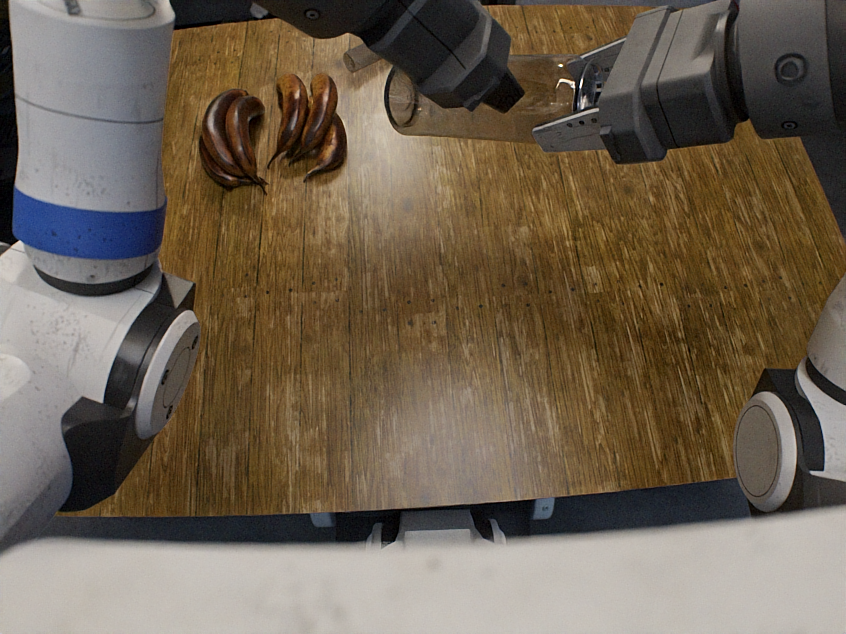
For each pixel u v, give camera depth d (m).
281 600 0.066
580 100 0.329
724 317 0.643
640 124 0.279
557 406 0.604
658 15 0.300
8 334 0.230
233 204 0.711
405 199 0.711
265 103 0.780
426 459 0.583
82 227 0.216
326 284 0.664
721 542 0.073
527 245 0.683
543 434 0.592
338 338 0.637
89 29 0.166
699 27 0.272
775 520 0.077
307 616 0.064
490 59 0.254
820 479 0.254
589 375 0.617
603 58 0.350
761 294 0.655
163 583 0.069
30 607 0.062
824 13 0.202
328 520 1.170
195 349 0.306
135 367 0.243
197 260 0.679
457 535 0.632
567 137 0.335
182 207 0.711
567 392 0.610
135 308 0.257
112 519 1.308
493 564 0.072
